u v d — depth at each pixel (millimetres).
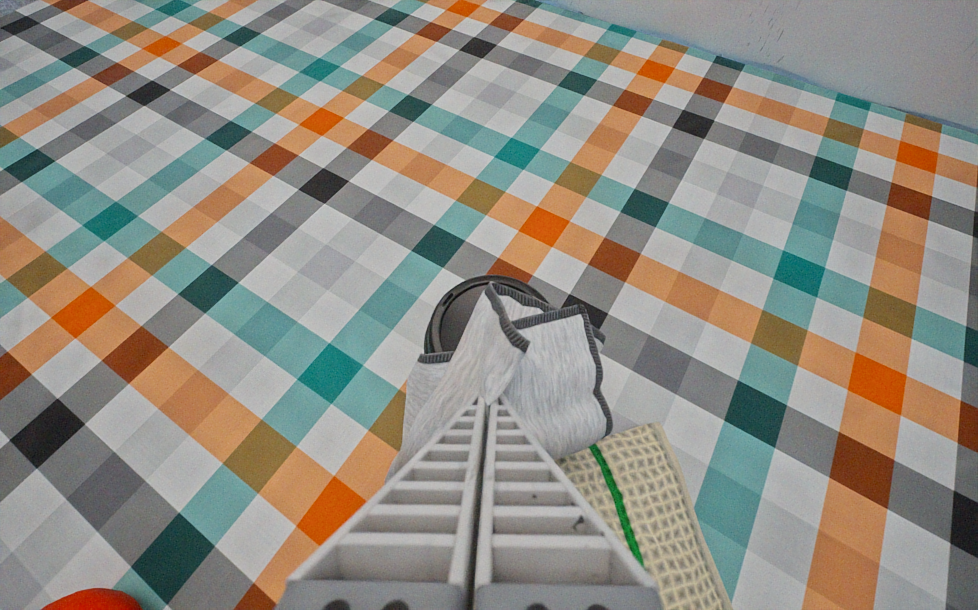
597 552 79
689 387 271
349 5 514
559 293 307
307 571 74
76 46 475
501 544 80
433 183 363
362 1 519
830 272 314
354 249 329
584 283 311
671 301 303
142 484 245
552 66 447
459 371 158
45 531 233
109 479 247
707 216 342
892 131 392
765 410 263
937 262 318
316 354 285
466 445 115
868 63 394
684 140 388
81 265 323
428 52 463
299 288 311
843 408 263
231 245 332
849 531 230
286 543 229
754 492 240
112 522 235
